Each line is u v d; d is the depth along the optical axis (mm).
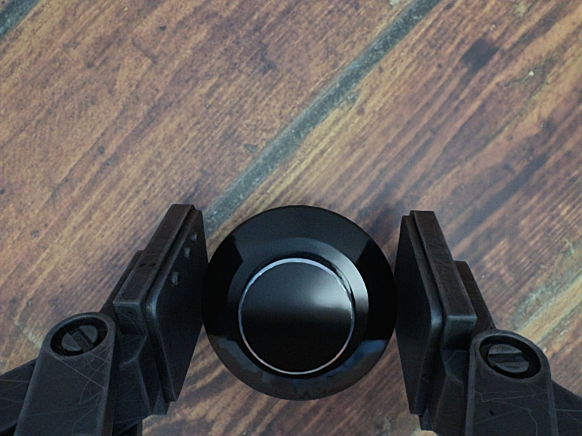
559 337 132
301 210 113
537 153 132
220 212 137
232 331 109
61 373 71
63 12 139
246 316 100
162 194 138
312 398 114
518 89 132
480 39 132
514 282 132
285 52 135
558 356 132
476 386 68
